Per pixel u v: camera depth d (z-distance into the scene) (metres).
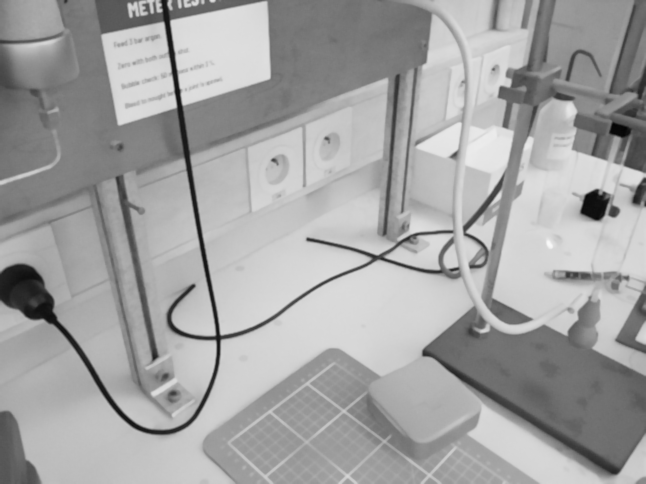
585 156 1.060
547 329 0.662
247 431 0.557
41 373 0.618
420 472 0.523
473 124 1.106
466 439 0.553
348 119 0.779
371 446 0.545
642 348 0.656
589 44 1.909
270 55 0.529
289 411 0.577
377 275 0.764
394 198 0.791
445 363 0.619
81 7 0.395
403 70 0.680
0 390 0.598
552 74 0.496
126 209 0.497
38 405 0.583
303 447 0.543
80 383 0.607
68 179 0.436
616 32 1.833
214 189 0.663
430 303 0.719
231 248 0.767
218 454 0.536
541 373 0.607
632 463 0.538
